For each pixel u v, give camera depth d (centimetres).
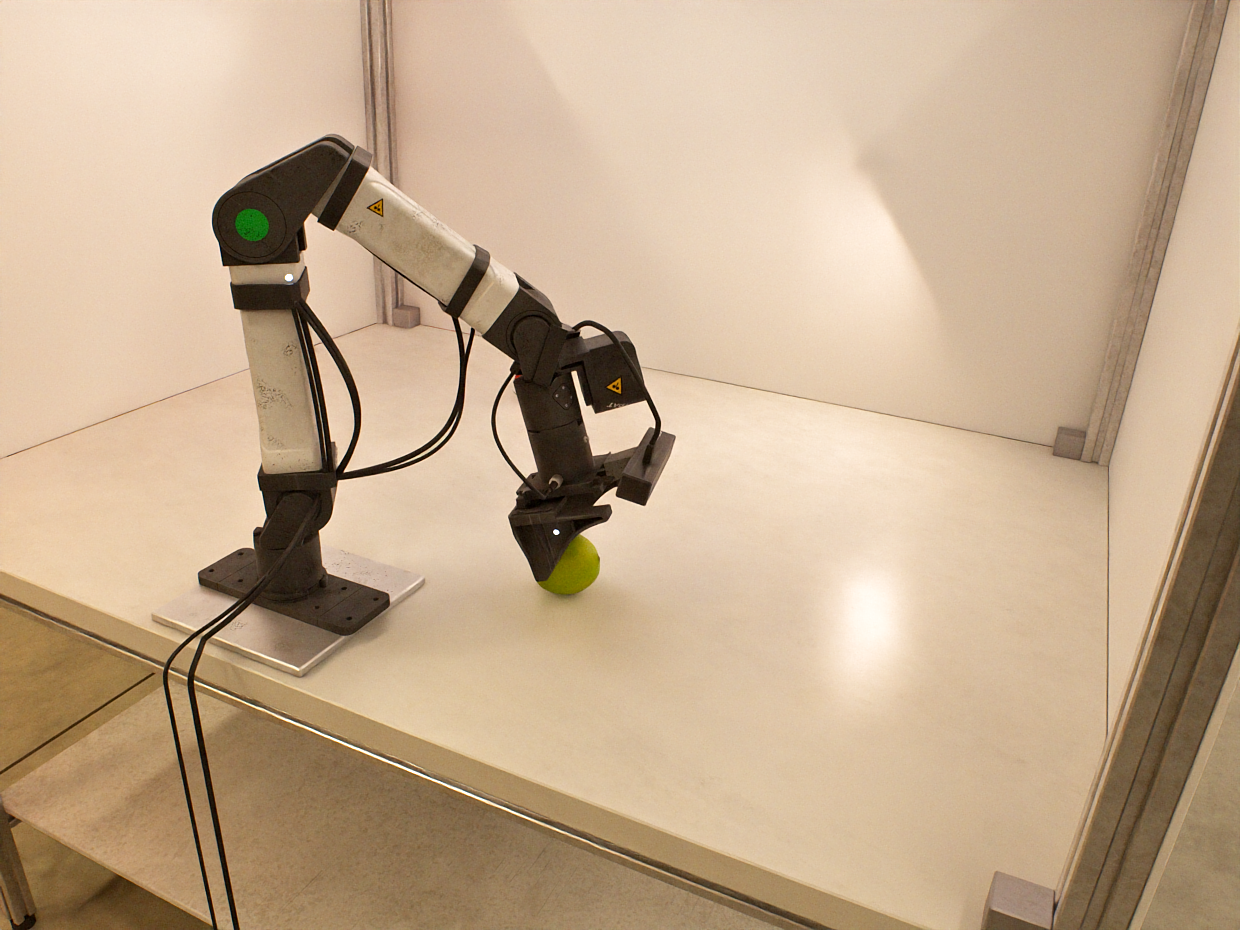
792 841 70.8
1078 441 141.0
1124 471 118.4
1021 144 133.5
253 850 126.1
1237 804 175.0
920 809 74.4
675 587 103.2
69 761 139.0
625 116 156.6
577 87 158.3
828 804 74.4
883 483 130.8
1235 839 166.8
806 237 151.2
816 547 113.0
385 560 105.2
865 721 84.0
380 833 130.2
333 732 87.0
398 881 122.9
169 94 135.1
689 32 147.4
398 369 164.1
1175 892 155.4
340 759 143.0
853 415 154.7
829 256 150.7
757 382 163.6
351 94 168.7
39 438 128.3
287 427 86.6
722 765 78.0
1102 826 55.8
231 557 100.1
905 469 135.6
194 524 110.4
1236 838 167.0
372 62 169.5
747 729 82.3
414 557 106.2
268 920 116.2
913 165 140.6
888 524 119.5
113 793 133.8
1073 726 84.6
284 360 84.2
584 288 171.3
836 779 77.1
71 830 127.1
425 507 117.4
